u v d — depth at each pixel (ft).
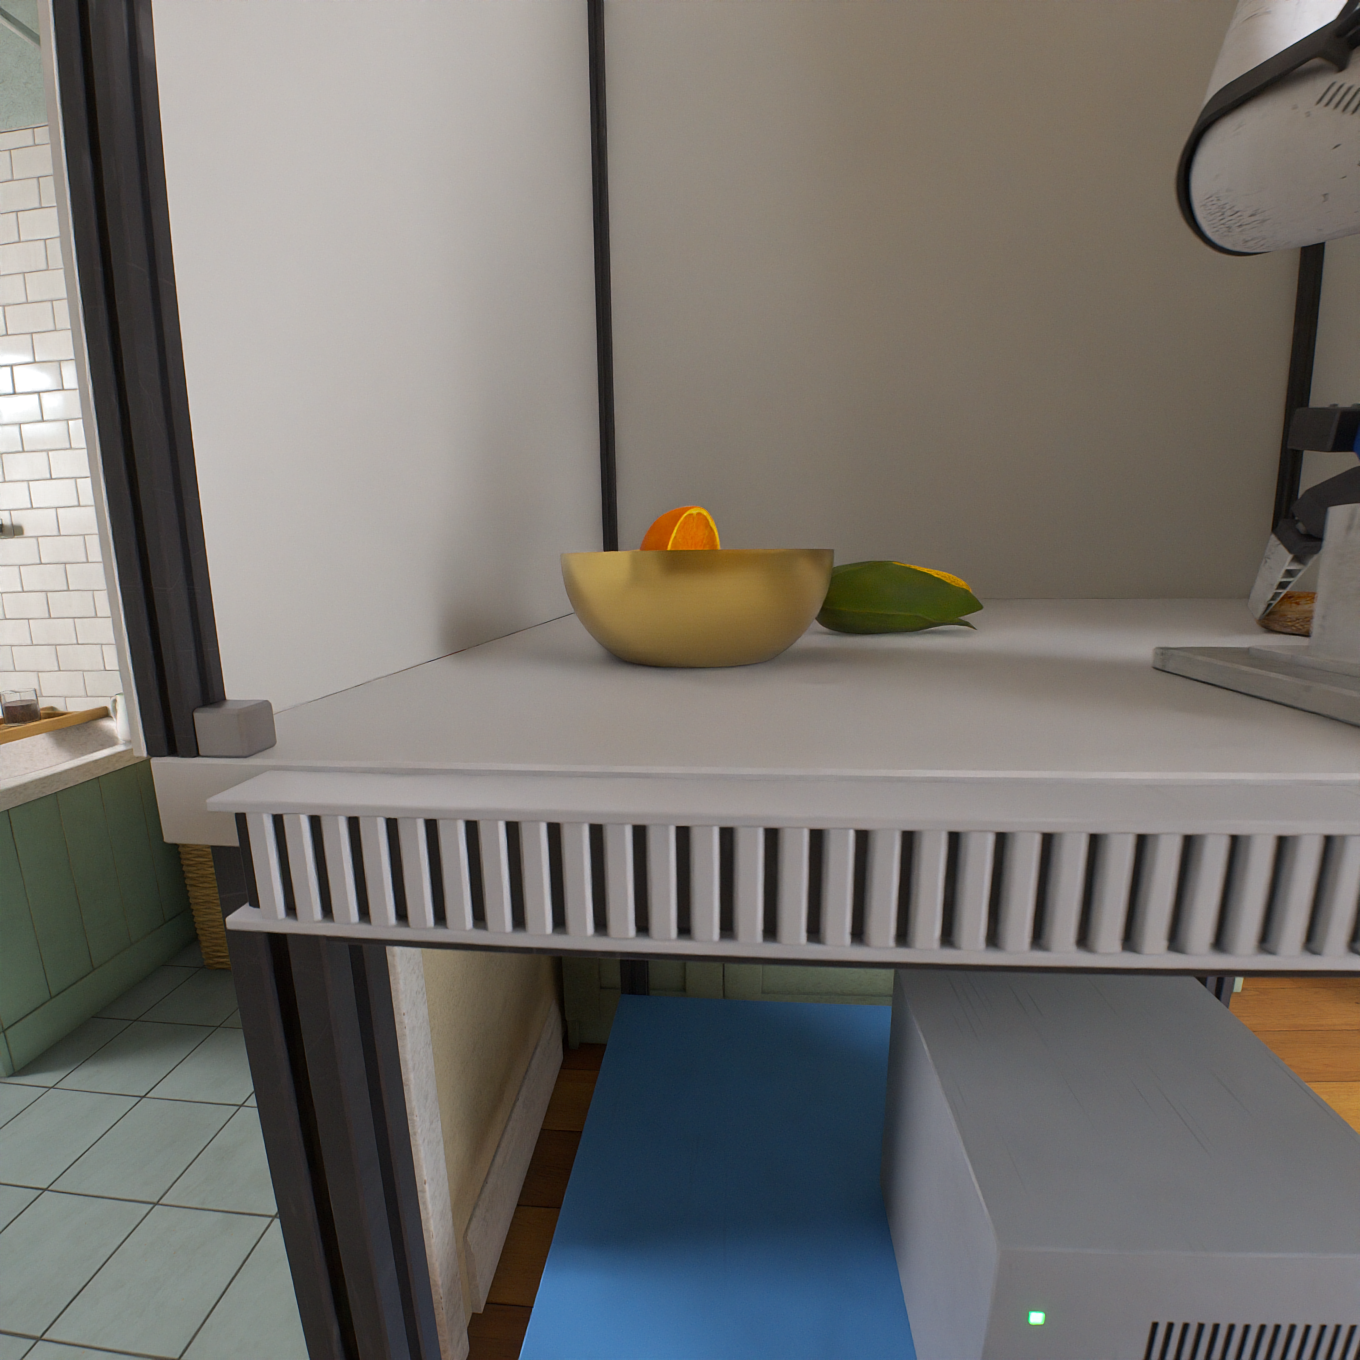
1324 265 2.839
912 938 0.619
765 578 1.220
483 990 2.996
